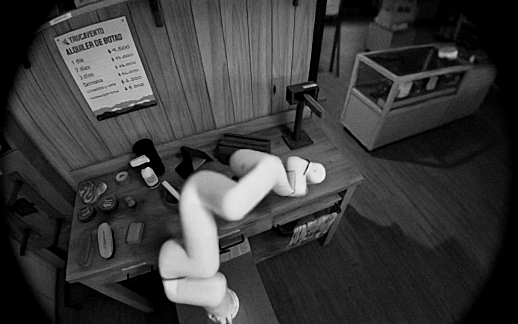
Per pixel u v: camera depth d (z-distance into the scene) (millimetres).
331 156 1284
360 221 1957
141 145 1160
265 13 994
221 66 1100
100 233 960
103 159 1208
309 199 1103
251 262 936
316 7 1050
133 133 1173
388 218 1960
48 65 798
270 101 1353
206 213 548
